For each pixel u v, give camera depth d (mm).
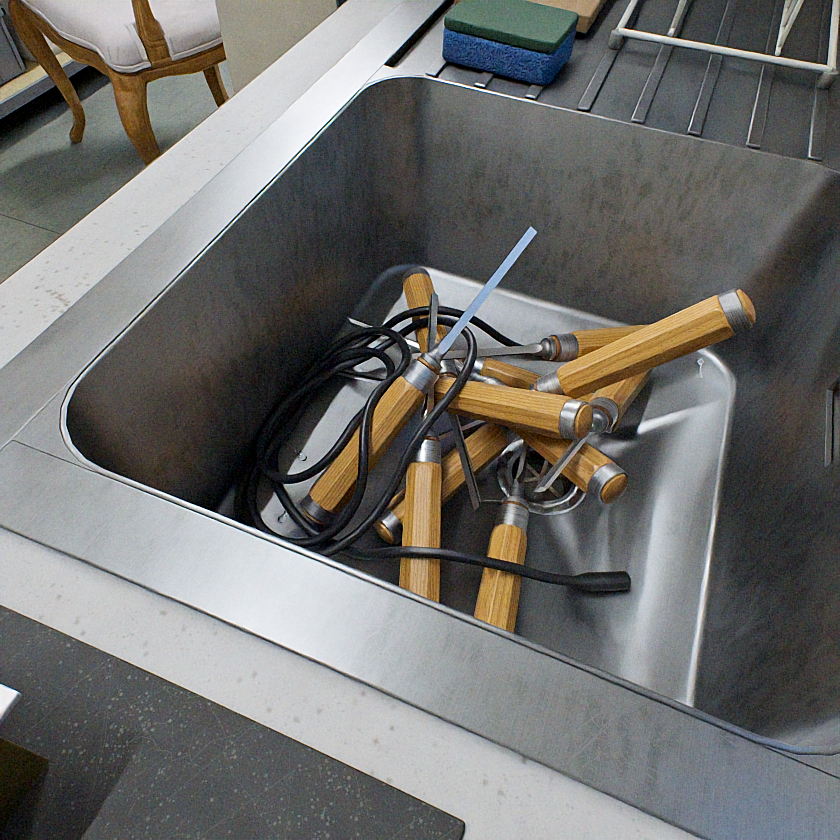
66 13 1450
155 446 382
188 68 1505
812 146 476
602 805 215
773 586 358
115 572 254
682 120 500
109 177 1917
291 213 448
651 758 221
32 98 1991
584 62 554
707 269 536
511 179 544
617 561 460
